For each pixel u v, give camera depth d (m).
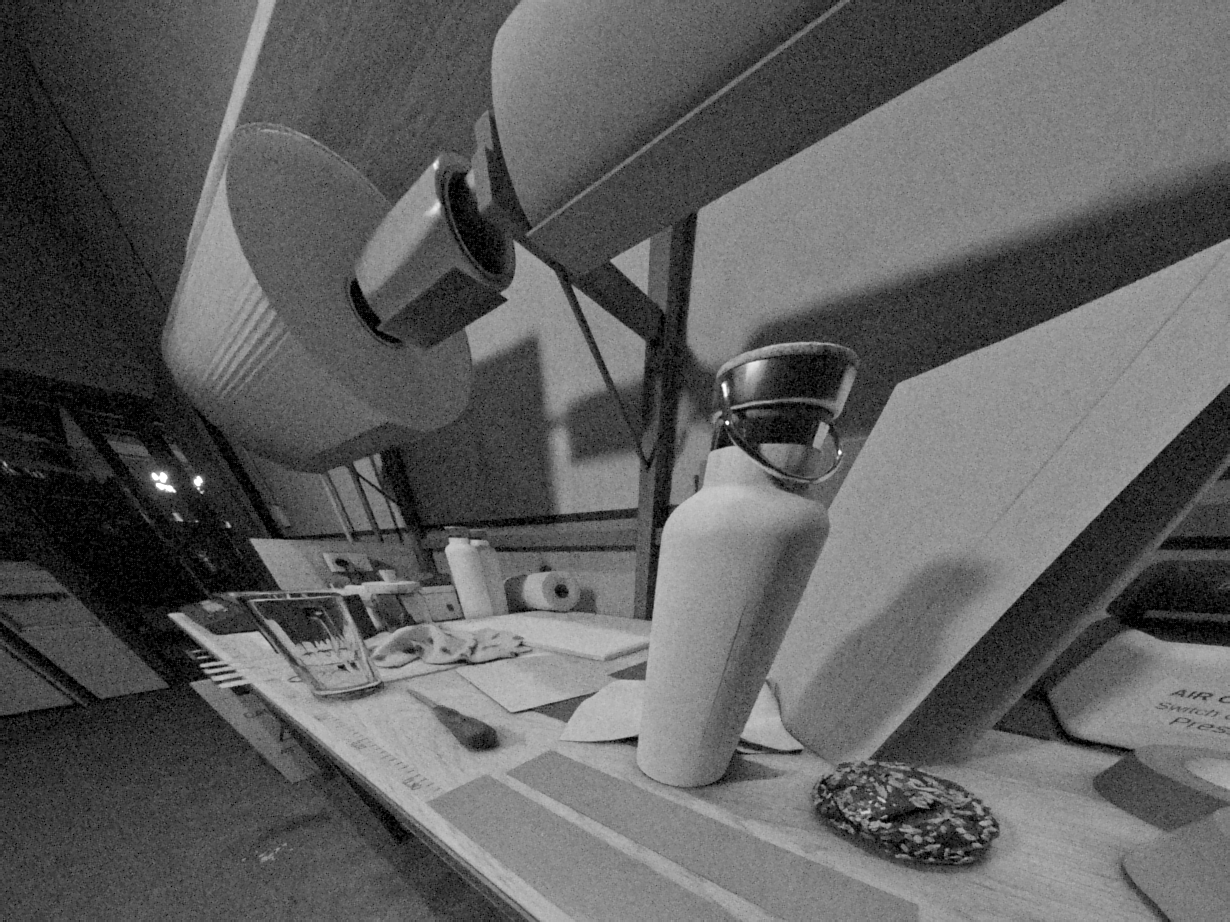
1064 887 0.175
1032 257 0.373
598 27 0.236
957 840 0.169
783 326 0.503
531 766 0.271
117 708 2.055
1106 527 0.173
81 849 1.075
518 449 0.870
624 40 0.235
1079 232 0.353
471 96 0.485
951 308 0.418
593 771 0.265
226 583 0.862
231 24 0.715
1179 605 0.312
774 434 0.117
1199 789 0.200
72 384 1.865
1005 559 0.176
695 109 0.243
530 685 0.429
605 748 0.299
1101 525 0.173
